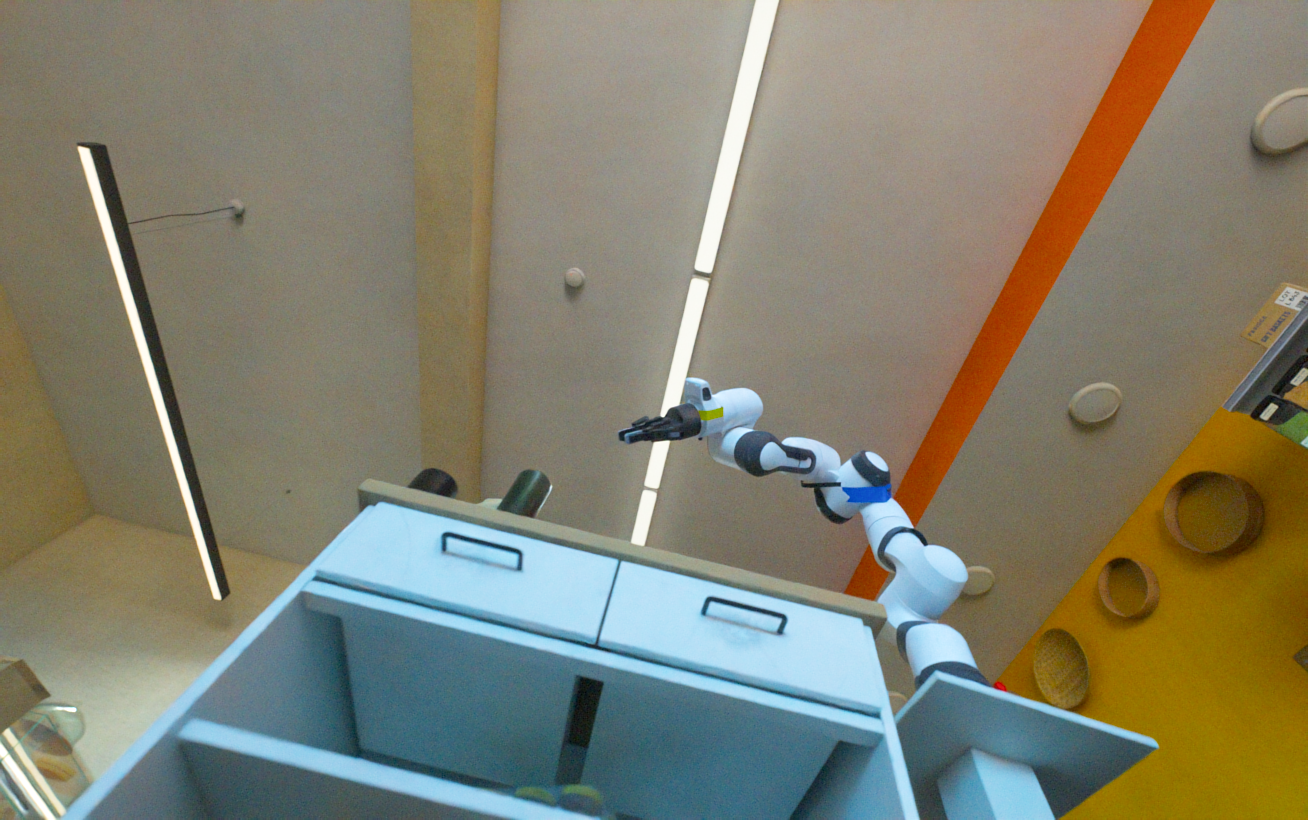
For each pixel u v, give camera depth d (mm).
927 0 2252
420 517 852
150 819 561
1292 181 2078
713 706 733
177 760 578
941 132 2466
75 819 481
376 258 3084
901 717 784
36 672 3354
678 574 867
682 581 849
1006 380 2582
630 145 2648
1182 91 1989
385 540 799
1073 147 2432
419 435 3642
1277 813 1957
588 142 2664
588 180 2747
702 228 2790
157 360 2756
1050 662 3121
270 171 2922
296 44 2616
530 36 2483
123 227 2448
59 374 3771
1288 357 1849
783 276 2855
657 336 3100
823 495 1393
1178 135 2053
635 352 3164
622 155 2673
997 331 2702
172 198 3062
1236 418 2432
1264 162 2060
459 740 914
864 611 859
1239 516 2305
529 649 724
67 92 2855
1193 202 2149
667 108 2553
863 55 2366
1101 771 785
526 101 2612
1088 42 2253
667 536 3796
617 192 2758
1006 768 781
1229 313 2325
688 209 2755
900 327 2907
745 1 2327
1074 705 2834
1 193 3175
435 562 783
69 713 3206
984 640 3383
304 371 3510
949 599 1050
